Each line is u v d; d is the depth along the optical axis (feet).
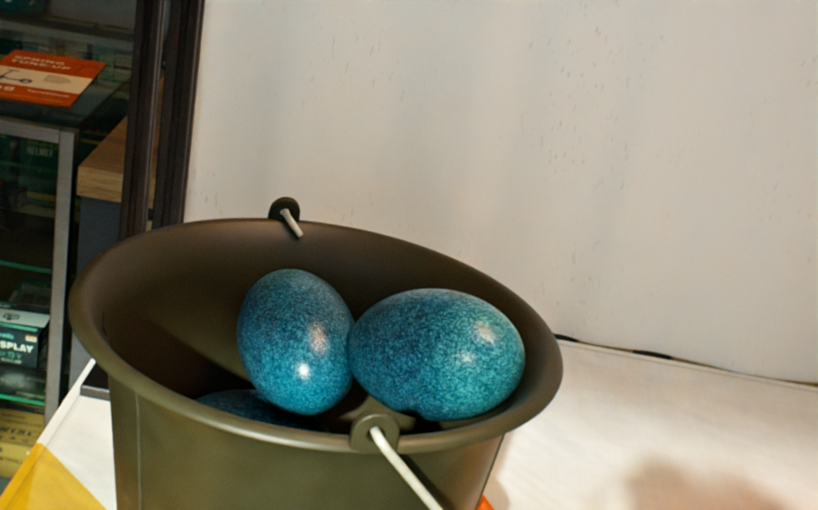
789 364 4.153
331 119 4.073
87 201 4.821
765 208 3.968
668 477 3.493
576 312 4.219
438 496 2.243
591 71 3.906
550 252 4.142
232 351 2.936
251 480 2.136
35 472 3.106
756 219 3.988
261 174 4.182
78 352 5.074
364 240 2.952
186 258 2.805
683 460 3.591
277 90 4.063
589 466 3.490
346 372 2.588
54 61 5.601
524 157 4.041
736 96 3.873
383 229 4.215
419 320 2.419
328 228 2.966
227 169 4.203
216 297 2.879
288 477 2.118
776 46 3.790
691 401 3.937
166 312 2.773
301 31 3.975
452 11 3.896
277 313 2.625
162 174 4.110
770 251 4.010
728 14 3.788
